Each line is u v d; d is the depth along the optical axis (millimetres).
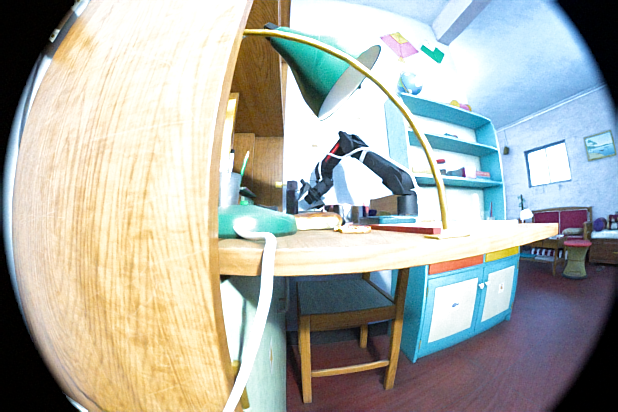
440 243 137
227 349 106
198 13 104
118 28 93
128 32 95
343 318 628
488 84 2048
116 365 78
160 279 92
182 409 83
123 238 90
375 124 1192
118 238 89
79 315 76
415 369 725
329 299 745
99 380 71
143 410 76
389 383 626
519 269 1795
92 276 83
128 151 93
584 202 1442
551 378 284
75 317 75
